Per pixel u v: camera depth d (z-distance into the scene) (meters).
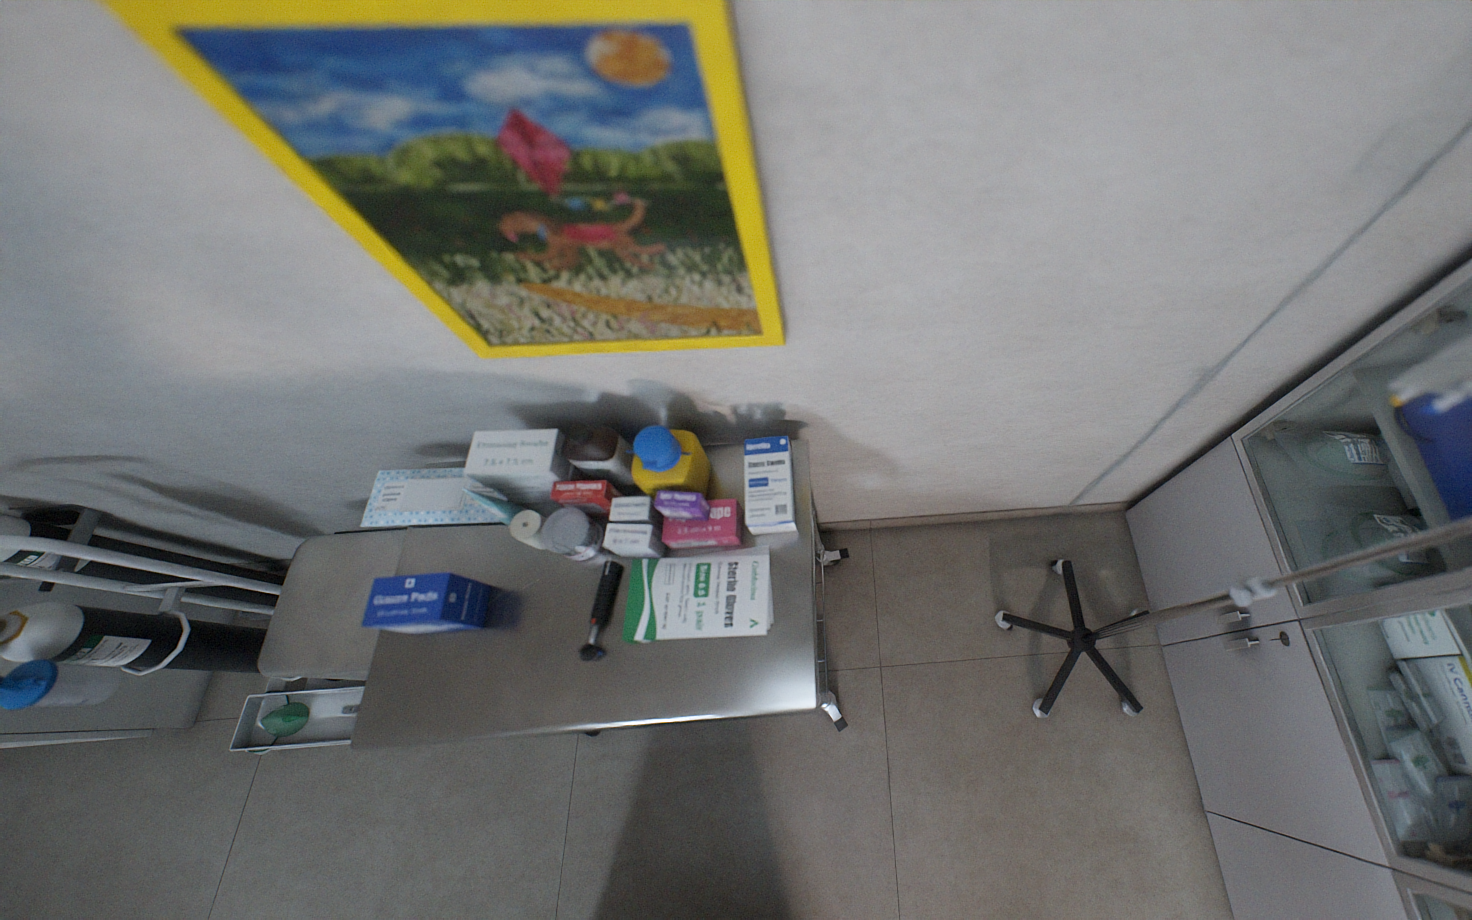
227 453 1.181
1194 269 0.877
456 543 1.109
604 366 0.996
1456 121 0.669
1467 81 0.624
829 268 0.815
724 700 0.999
